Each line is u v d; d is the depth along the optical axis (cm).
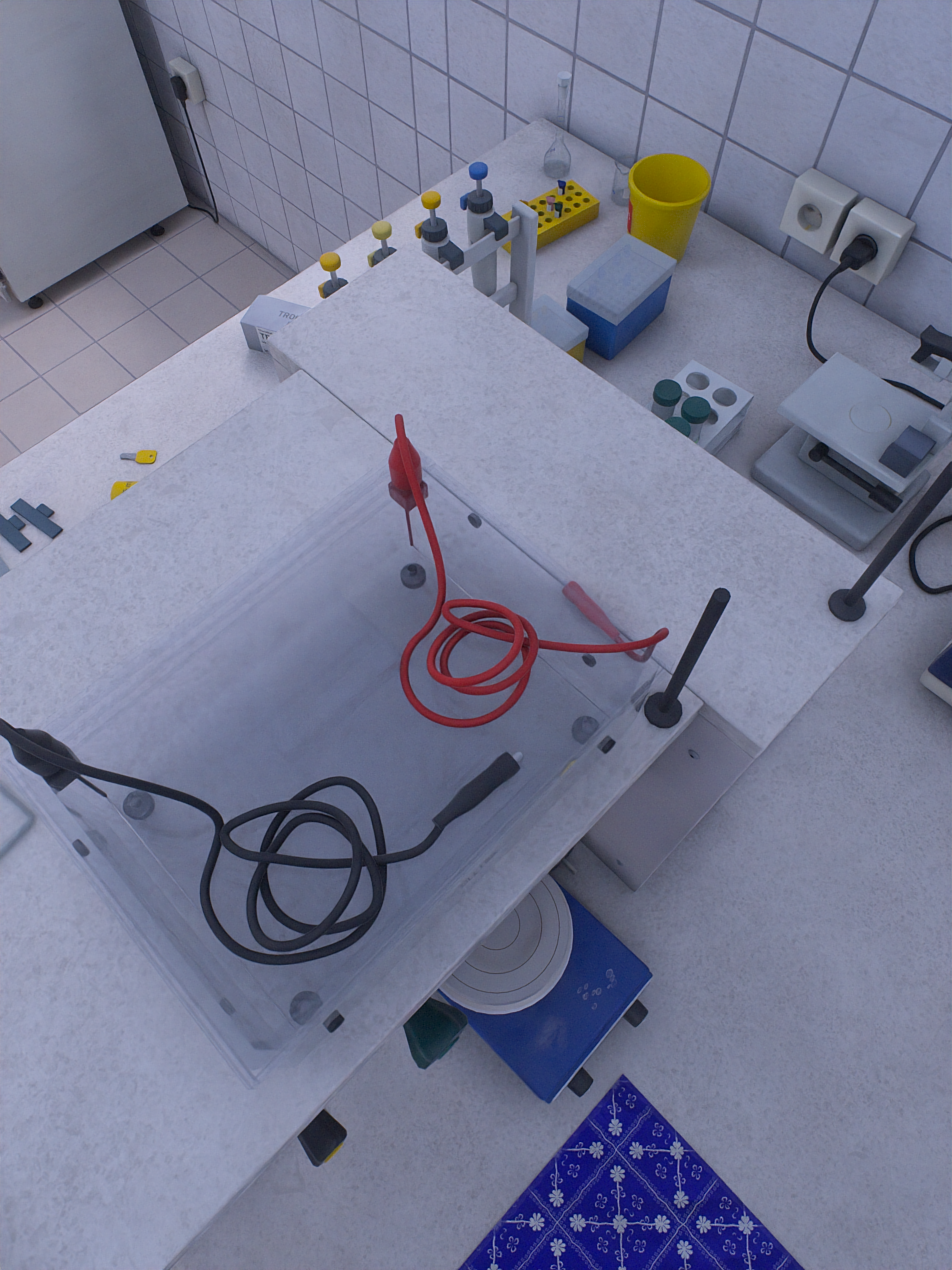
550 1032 76.5
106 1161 39.2
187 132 251.9
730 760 51.6
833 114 112.0
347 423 58.6
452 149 170.9
